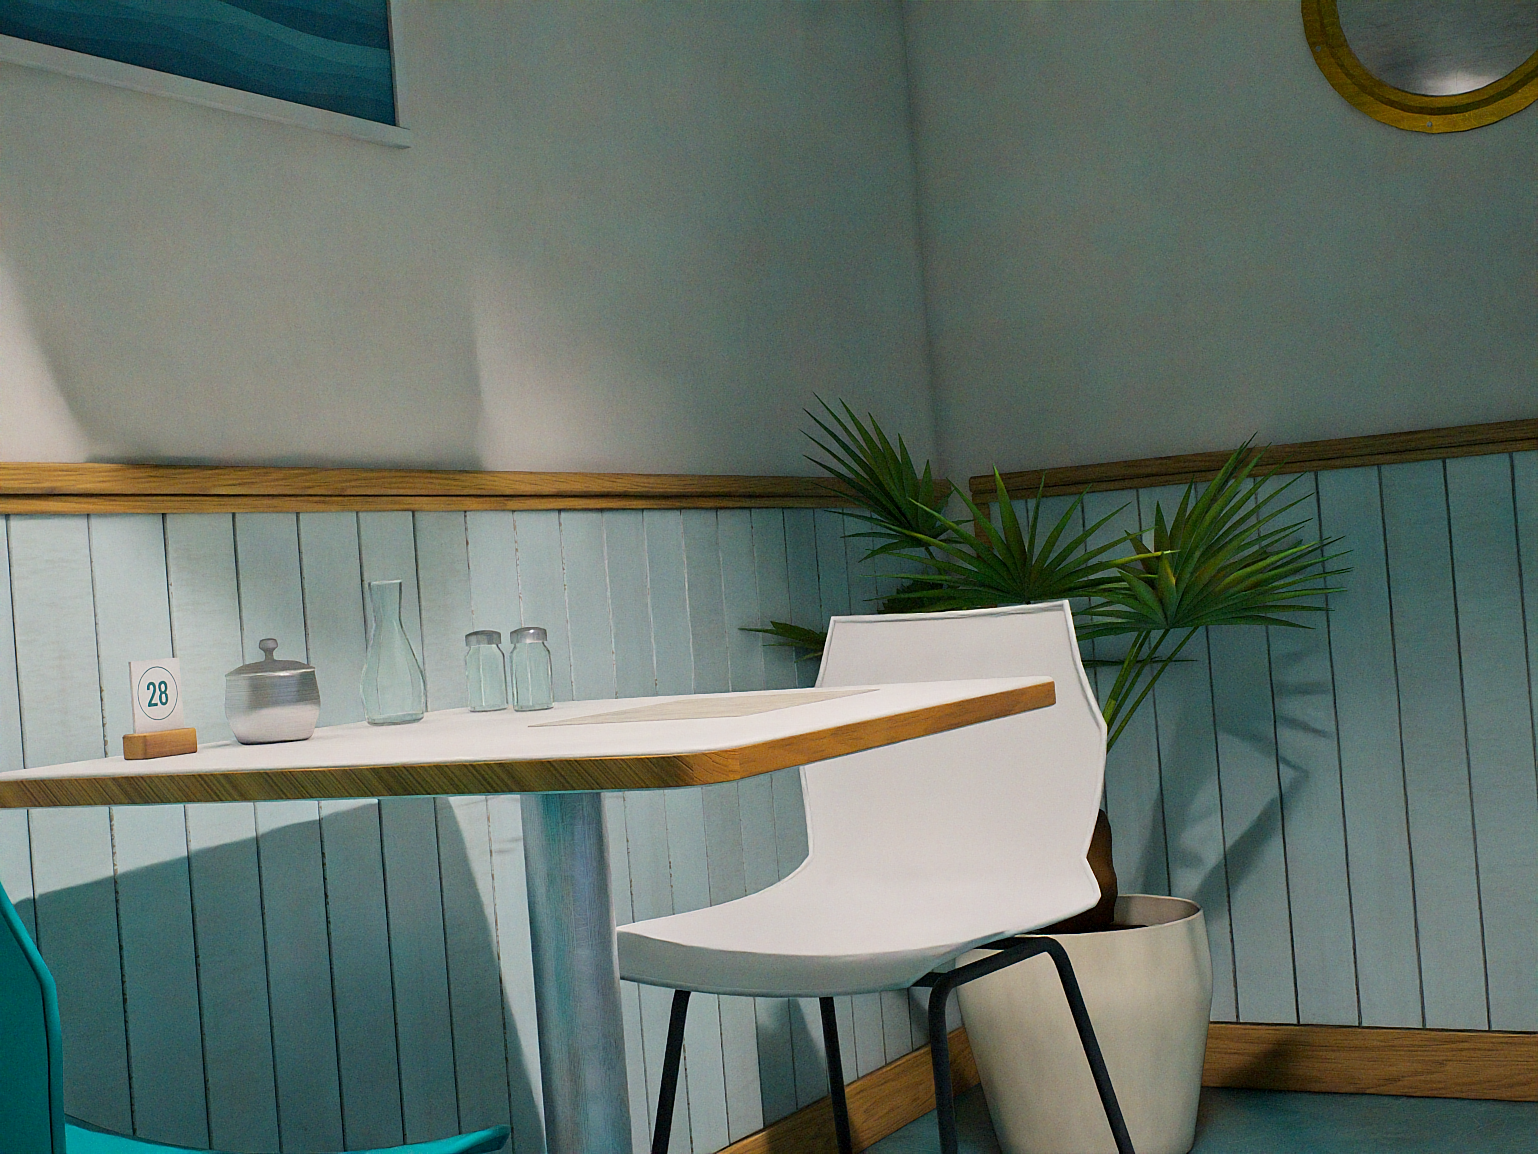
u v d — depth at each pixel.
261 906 2.149
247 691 1.894
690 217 2.980
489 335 2.556
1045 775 2.493
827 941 2.381
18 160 1.954
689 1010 2.817
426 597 2.406
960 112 3.593
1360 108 3.256
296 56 2.277
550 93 2.704
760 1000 2.977
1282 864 3.352
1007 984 2.966
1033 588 2.828
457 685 2.443
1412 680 3.245
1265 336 3.348
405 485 2.365
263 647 1.925
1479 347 3.188
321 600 2.255
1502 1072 3.189
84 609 1.974
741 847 2.963
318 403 2.283
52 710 1.933
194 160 2.149
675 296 2.931
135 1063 1.988
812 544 3.207
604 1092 1.865
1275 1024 3.372
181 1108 2.033
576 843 1.863
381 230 2.396
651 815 2.772
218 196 2.175
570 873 1.861
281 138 2.263
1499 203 3.168
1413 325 3.235
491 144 2.587
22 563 1.916
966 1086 3.515
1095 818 2.429
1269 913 3.364
